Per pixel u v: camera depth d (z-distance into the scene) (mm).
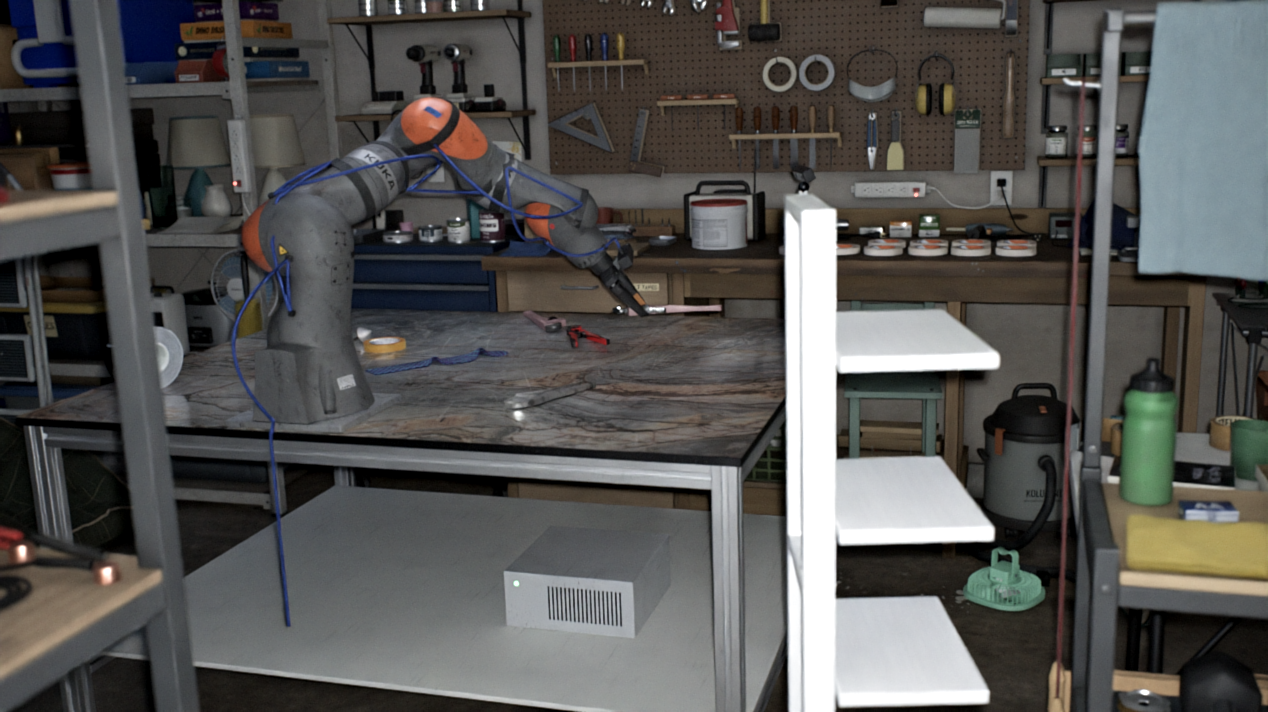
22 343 4480
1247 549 1655
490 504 3762
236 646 2859
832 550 1609
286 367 2502
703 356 3083
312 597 3119
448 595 3105
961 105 4109
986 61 4060
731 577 2328
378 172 2668
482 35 4557
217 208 4515
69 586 1437
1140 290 3541
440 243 4281
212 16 4452
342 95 4759
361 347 3318
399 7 4472
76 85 4737
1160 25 1742
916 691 1603
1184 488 1946
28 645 1286
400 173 2720
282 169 4896
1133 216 3484
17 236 1245
